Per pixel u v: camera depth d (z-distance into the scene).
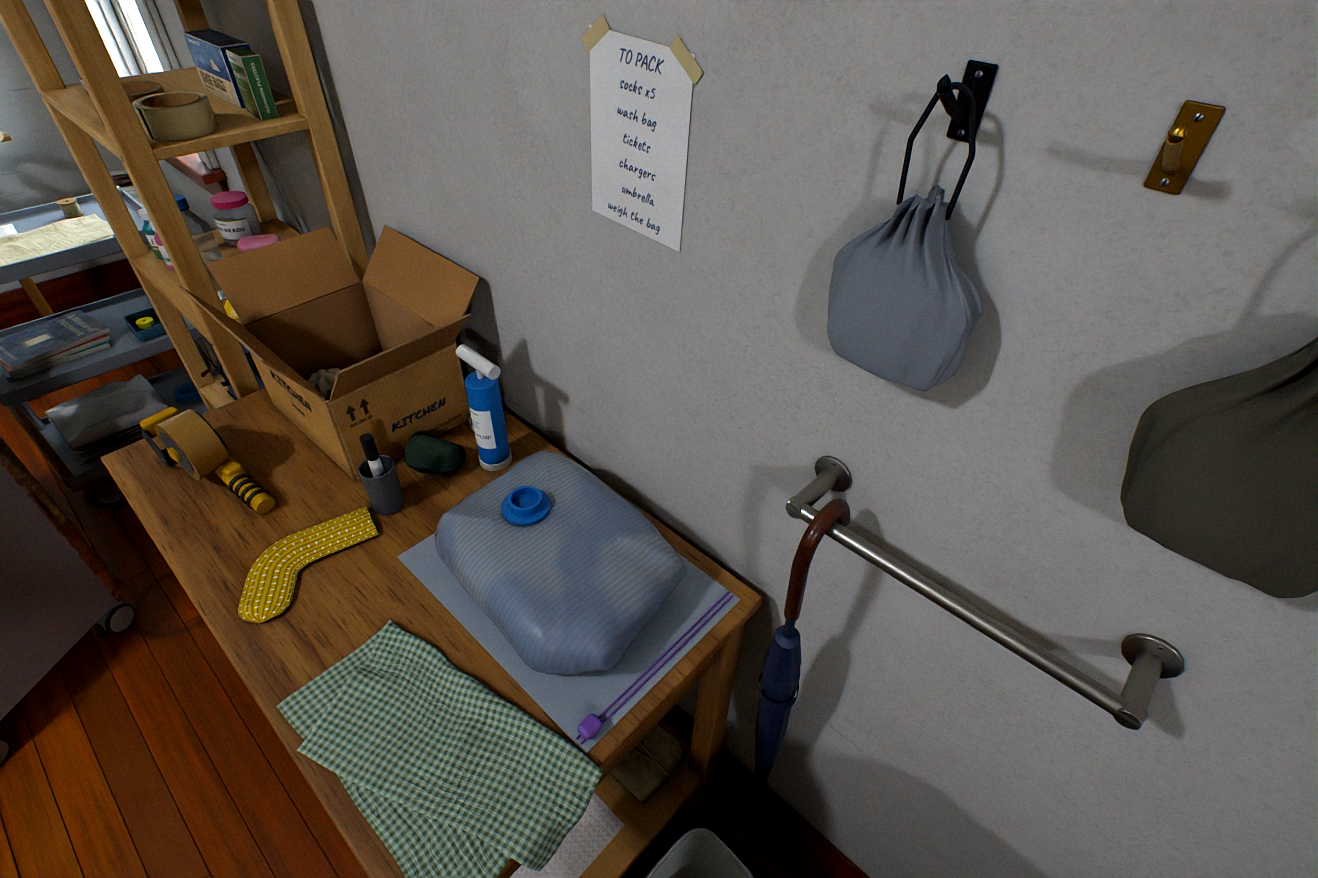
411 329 1.221
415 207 1.182
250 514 1.042
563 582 0.847
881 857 1.120
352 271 1.260
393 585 0.949
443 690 0.828
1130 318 0.495
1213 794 0.633
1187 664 0.590
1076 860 0.802
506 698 0.827
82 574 1.558
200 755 1.468
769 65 0.598
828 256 0.648
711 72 0.642
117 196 1.394
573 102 0.789
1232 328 0.456
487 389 1.026
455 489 1.096
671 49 0.659
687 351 0.858
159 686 1.585
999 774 0.825
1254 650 0.545
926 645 0.807
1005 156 0.502
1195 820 0.660
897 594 0.800
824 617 0.920
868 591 0.833
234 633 0.884
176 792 1.409
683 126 0.694
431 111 1.005
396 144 1.124
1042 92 0.467
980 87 0.489
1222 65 0.399
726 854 1.070
